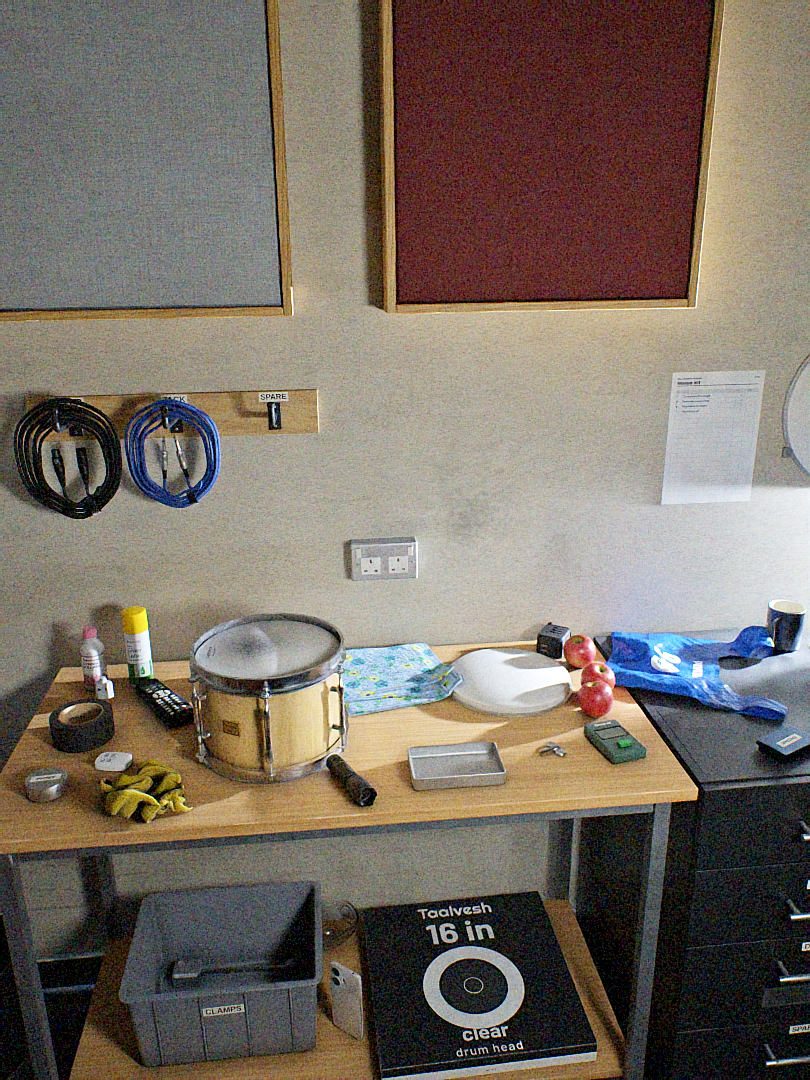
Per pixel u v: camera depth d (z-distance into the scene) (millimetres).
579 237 1664
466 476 1890
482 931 2027
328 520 1888
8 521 1814
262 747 1476
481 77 1556
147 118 1520
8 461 1774
